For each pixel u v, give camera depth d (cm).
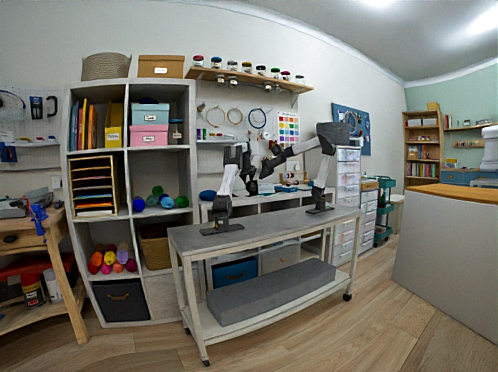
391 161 295.8
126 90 98.8
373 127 264.5
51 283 81.2
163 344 96.1
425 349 75.4
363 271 172.5
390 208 216.9
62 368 72.2
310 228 104.5
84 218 95.1
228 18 159.9
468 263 84.0
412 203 132.9
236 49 166.9
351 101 238.5
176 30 141.9
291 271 128.7
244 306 97.0
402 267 137.3
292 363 83.3
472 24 155.9
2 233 67.1
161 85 109.6
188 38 147.4
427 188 129.6
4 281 82.8
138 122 106.5
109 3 112.9
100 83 91.0
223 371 79.6
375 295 132.2
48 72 101.7
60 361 74.8
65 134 85.1
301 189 162.9
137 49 130.8
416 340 79.6
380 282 148.2
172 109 149.5
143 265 122.1
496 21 157.9
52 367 73.1
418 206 126.4
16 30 94.2
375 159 270.8
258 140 181.0
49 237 74.9
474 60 208.3
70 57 107.0
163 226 148.0
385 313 107.4
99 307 98.9
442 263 97.8
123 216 104.4
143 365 76.0
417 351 74.7
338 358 80.3
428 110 261.0
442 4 133.7
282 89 183.3
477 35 169.4
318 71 210.5
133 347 87.5
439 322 88.0
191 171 119.5
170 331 109.6
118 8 116.4
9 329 70.0
